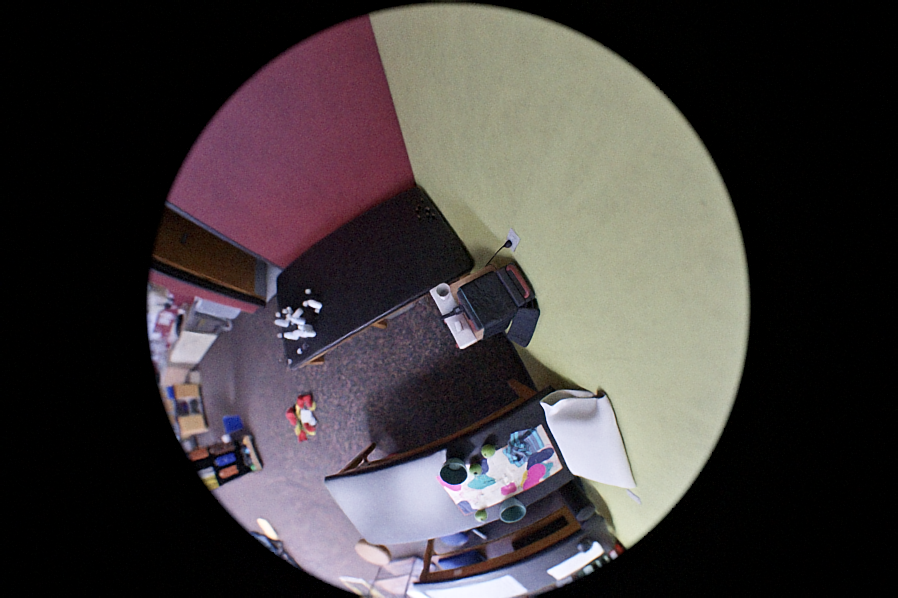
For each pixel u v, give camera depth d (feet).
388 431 5.137
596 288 1.431
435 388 5.429
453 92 1.415
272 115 1.694
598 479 1.671
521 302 2.544
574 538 1.721
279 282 5.152
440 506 2.437
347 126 3.090
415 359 5.708
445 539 3.579
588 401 2.091
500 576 1.525
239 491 3.820
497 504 2.362
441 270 4.658
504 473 2.567
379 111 3.118
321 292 4.829
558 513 2.956
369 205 6.034
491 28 0.443
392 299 4.567
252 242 4.028
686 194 0.367
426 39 0.860
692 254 0.467
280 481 4.427
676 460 0.611
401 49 1.240
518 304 2.546
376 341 5.952
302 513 3.927
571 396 2.485
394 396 5.443
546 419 2.789
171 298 3.377
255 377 5.914
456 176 2.957
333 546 3.356
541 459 2.568
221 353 6.476
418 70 1.471
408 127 3.377
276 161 2.711
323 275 4.977
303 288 4.945
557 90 0.619
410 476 2.677
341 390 5.587
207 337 5.853
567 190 1.187
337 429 5.206
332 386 5.640
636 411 1.247
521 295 2.550
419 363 5.667
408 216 5.224
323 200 4.728
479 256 4.296
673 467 0.624
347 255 5.065
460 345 3.069
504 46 0.550
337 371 5.773
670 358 0.784
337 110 2.555
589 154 0.801
